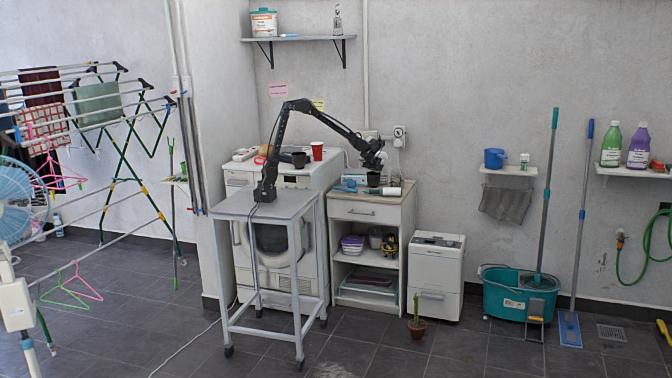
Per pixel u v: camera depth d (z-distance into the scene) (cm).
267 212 246.4
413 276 298.8
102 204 433.9
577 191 290.0
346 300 321.6
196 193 302.6
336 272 325.0
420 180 322.4
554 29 267.8
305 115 336.9
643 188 277.1
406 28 295.1
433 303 299.8
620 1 253.3
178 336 301.2
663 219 278.5
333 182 316.9
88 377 268.5
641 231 284.6
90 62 351.0
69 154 280.3
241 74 323.9
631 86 263.5
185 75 275.8
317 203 276.8
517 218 300.5
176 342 295.6
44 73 319.6
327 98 327.3
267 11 303.4
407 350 280.5
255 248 301.6
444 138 308.0
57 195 450.8
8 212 209.2
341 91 322.2
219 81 301.1
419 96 305.3
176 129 379.4
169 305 335.4
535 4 267.3
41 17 391.6
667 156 267.9
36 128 269.9
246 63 328.5
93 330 310.6
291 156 297.2
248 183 298.7
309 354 280.2
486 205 304.7
